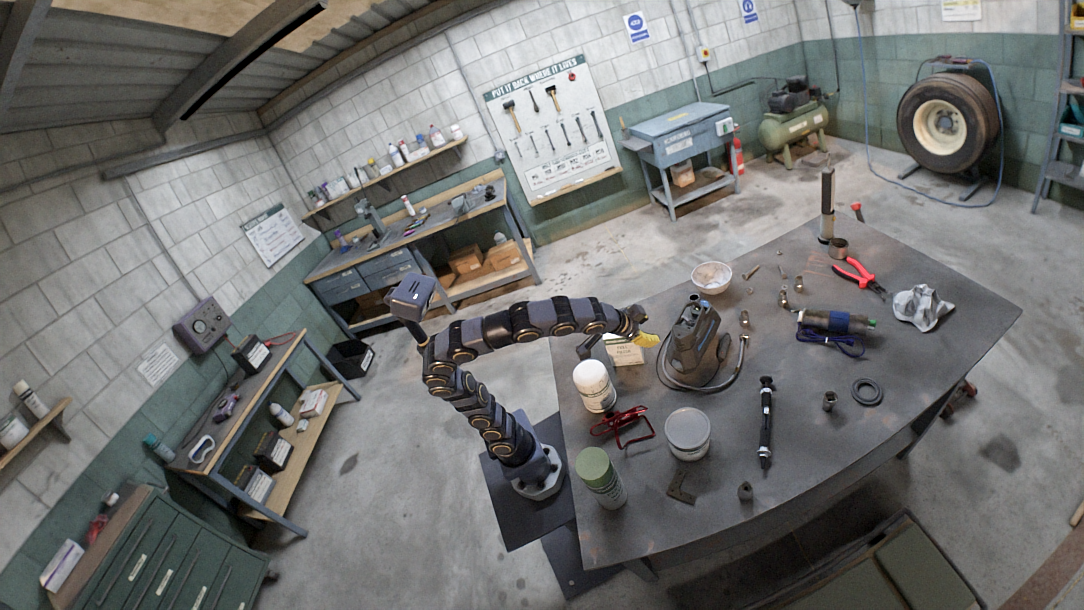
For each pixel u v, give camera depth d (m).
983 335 0.319
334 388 2.100
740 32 2.650
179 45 1.246
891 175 1.802
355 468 1.612
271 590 0.877
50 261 0.806
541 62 2.776
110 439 0.791
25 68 0.549
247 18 1.446
